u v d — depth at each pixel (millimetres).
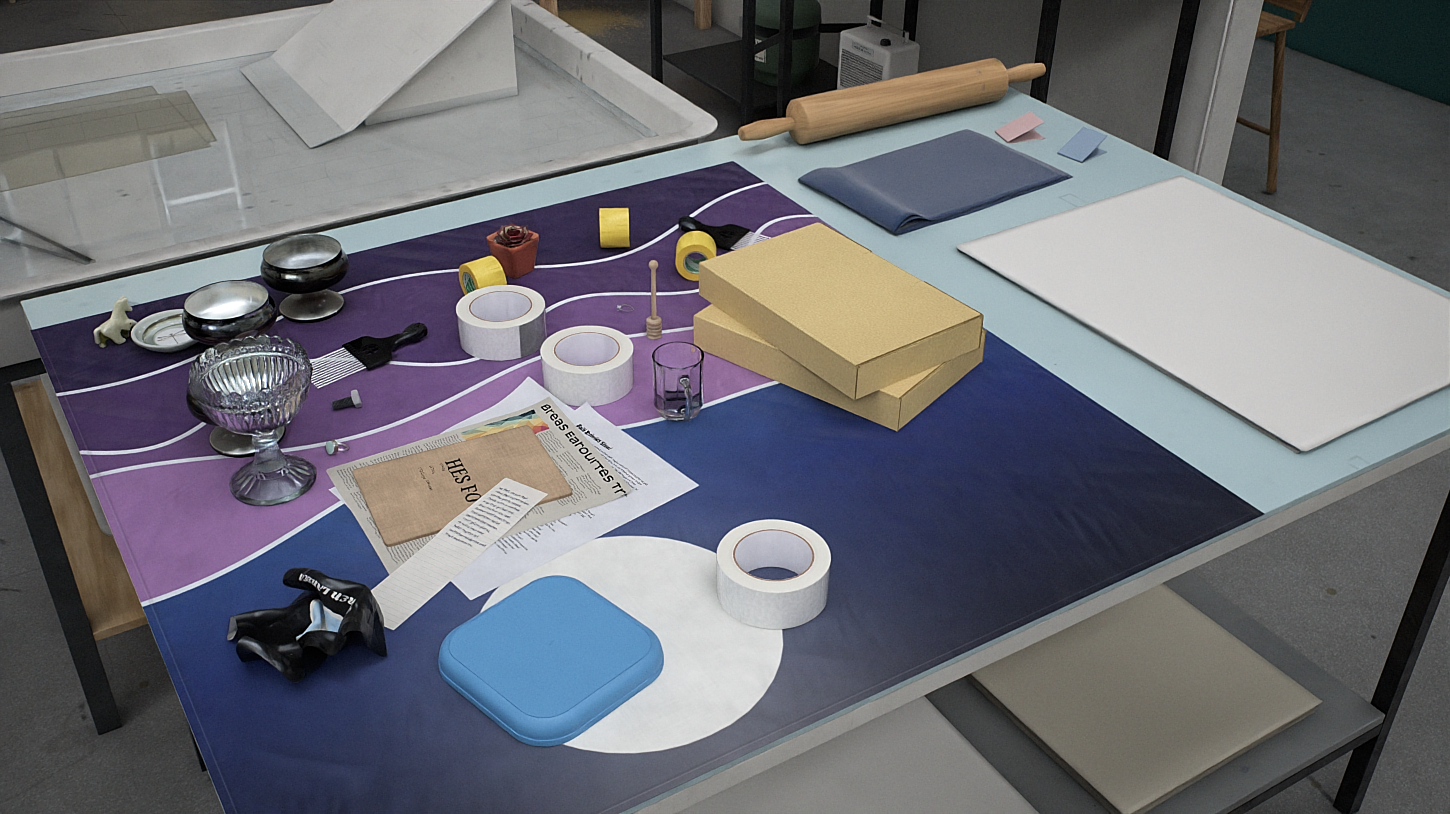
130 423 1659
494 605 1362
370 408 1690
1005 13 4148
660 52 4873
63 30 5426
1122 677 2193
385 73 2615
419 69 2576
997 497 1554
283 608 1336
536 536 1488
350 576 1433
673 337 1835
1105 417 1688
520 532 1493
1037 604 1407
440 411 1686
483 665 1292
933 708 2131
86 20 5527
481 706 1274
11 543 2853
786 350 1706
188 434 1641
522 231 1948
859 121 2371
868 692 1303
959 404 1709
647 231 2091
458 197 2242
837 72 4758
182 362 1773
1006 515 1527
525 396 1704
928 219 2111
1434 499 3019
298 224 2102
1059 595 1419
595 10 5702
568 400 1695
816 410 1695
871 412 1669
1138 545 1486
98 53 2737
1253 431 1668
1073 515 1528
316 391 1720
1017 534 1500
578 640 1321
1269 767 2073
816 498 1549
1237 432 1666
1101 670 2205
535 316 1781
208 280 1955
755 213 2145
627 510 1527
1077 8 3897
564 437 1636
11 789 2326
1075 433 1659
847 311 1702
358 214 2132
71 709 2475
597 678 1280
